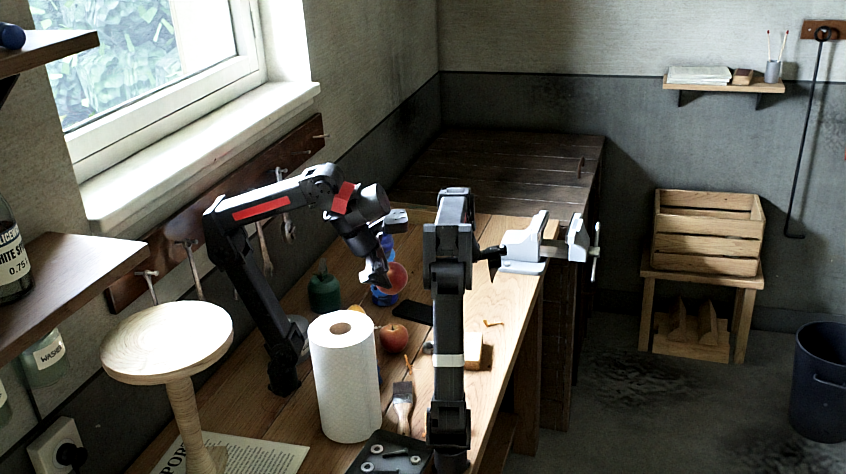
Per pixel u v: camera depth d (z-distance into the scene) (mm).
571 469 2514
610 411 2767
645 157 3005
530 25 2924
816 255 2947
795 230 2932
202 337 1158
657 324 3222
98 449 1333
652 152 2987
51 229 1182
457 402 1296
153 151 1559
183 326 1191
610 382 2921
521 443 2569
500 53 3014
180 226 1484
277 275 1930
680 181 3001
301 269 2061
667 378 2919
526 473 2511
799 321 3088
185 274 1543
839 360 2601
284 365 1534
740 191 2937
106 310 1323
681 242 2814
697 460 2509
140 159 1518
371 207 1351
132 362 1108
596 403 2813
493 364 1635
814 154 2781
